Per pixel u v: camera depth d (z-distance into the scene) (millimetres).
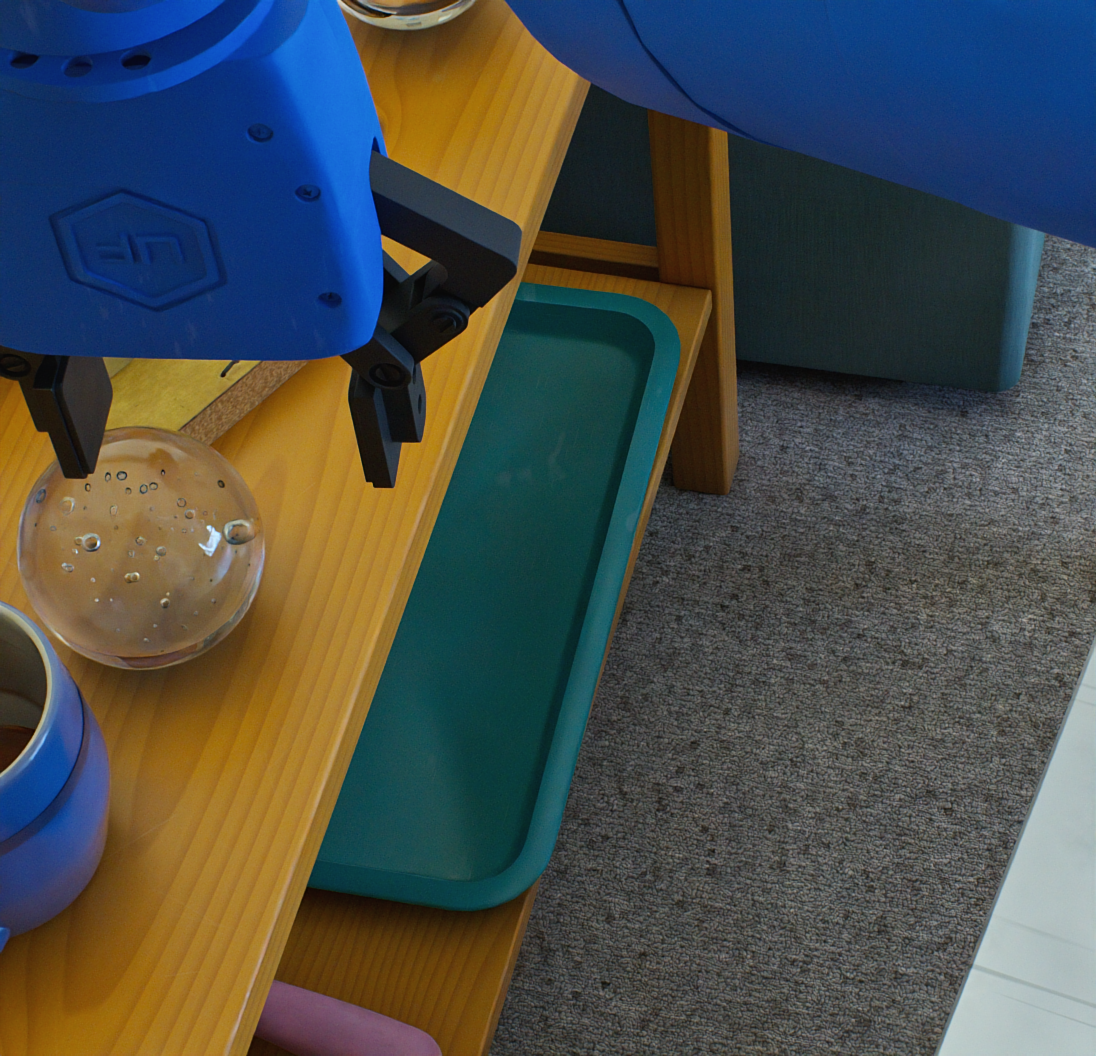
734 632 1662
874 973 1519
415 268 997
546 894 1564
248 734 882
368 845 1357
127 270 626
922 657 1641
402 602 925
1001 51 260
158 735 885
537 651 1419
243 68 574
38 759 782
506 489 1483
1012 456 1725
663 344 1512
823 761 1603
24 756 778
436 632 1431
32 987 833
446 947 1325
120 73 565
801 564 1688
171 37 571
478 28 1070
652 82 330
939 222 1610
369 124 625
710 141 1467
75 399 698
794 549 1695
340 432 954
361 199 617
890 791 1587
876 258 1648
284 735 881
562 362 1534
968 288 1651
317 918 1340
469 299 656
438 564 1457
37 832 794
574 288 1542
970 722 1611
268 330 638
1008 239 1608
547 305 1538
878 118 287
